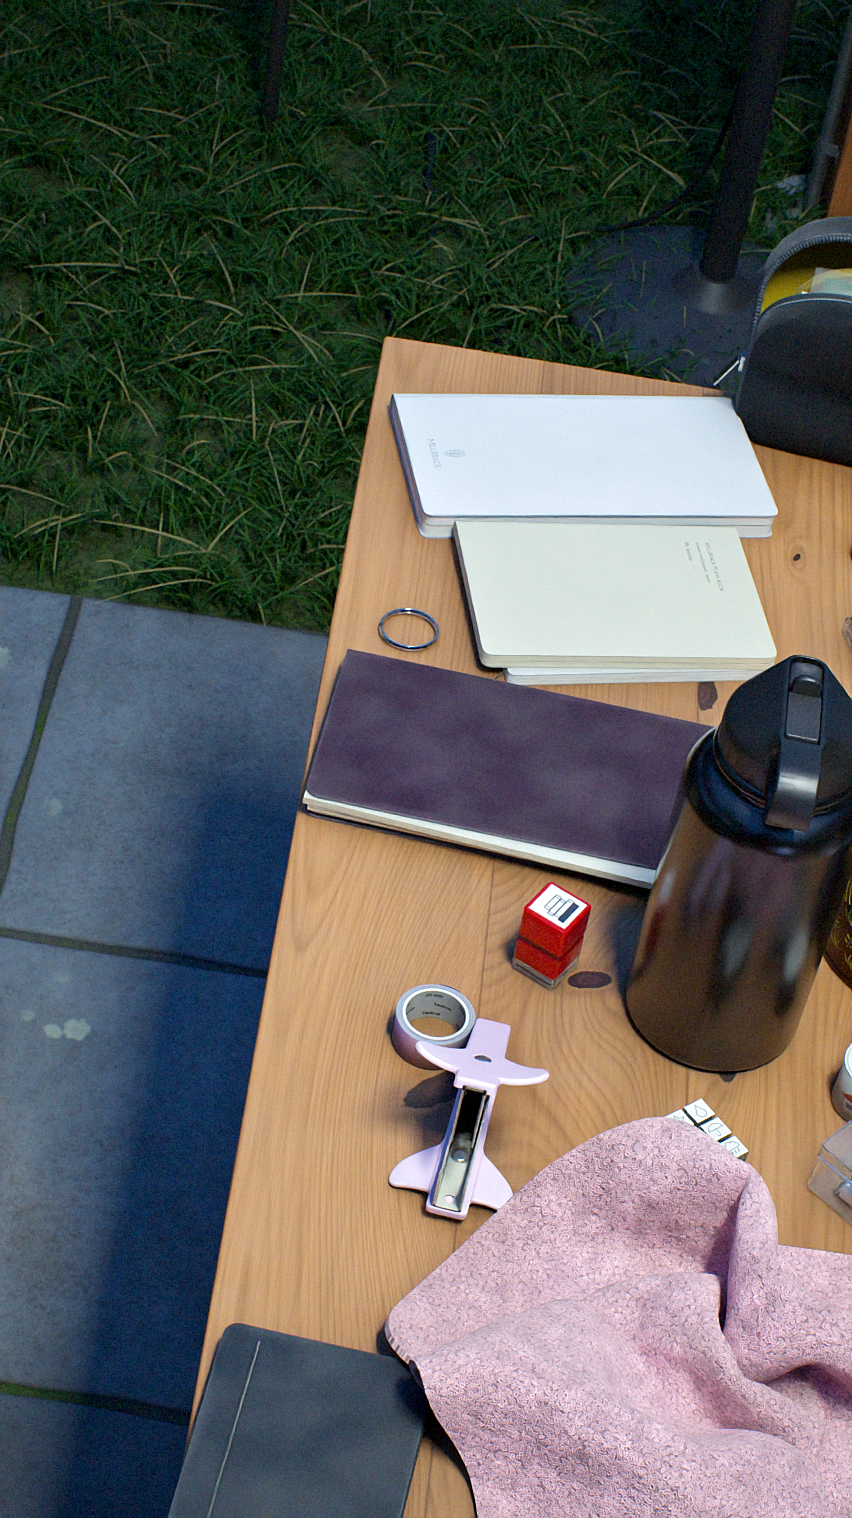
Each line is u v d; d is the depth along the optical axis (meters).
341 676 1.445
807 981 1.271
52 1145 2.124
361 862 1.373
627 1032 1.311
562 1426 1.081
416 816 1.378
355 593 1.528
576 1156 1.198
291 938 1.328
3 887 2.325
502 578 1.527
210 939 2.312
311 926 1.336
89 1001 2.241
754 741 1.172
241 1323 1.140
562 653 1.486
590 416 1.655
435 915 1.352
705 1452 1.072
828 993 1.347
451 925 1.349
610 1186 1.193
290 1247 1.190
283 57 3.212
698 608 1.531
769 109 2.909
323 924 1.338
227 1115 2.171
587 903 1.310
